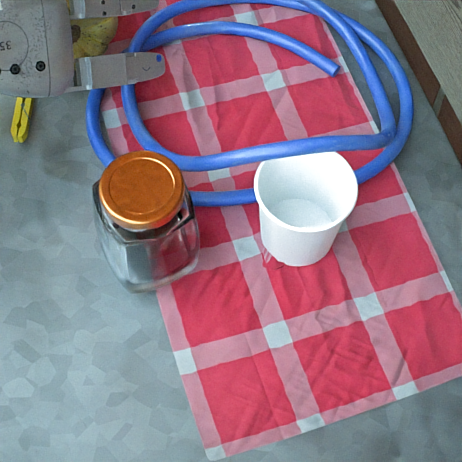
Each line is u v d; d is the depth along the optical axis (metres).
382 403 0.676
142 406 0.676
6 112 0.803
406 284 0.724
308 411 0.674
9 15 0.662
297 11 0.859
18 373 0.688
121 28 0.848
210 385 0.683
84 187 0.766
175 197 0.641
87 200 0.760
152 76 0.756
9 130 0.794
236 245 0.740
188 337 0.702
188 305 0.715
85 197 0.761
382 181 0.769
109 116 0.799
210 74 0.820
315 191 0.739
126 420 0.671
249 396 0.679
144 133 0.764
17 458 0.656
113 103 0.804
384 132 0.729
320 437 0.665
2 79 0.668
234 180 0.769
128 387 0.683
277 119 0.799
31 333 0.703
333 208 0.733
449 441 0.663
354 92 0.813
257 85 0.816
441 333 0.703
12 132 0.781
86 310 0.713
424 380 0.685
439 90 0.902
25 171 0.773
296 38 0.843
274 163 0.700
